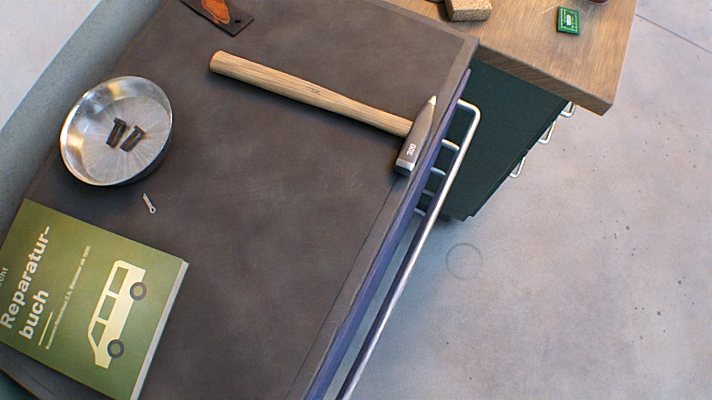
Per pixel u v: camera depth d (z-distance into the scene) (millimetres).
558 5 682
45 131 551
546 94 710
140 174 506
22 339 453
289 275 500
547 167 1566
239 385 463
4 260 480
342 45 593
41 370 463
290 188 531
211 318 485
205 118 560
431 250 1476
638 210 1517
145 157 531
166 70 583
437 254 1472
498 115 828
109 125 545
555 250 1474
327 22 605
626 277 1443
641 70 1704
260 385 463
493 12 674
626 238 1485
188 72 582
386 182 533
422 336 1393
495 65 680
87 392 457
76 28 523
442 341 1388
